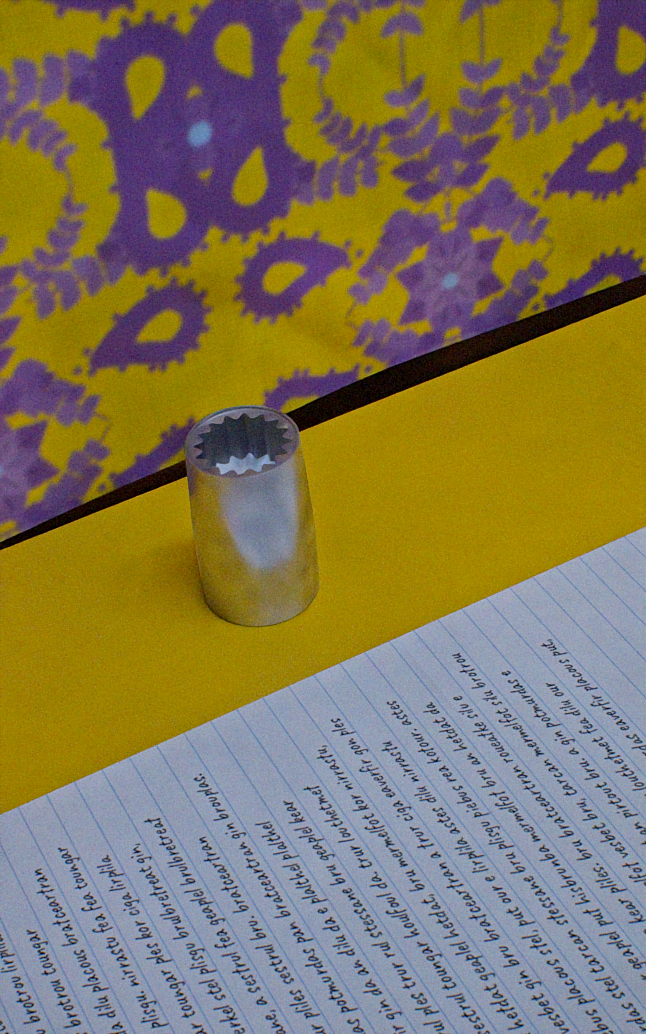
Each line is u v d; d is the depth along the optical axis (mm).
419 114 475
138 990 366
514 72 481
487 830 390
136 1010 362
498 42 473
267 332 488
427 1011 357
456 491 477
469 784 400
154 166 439
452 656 431
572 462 482
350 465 488
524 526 464
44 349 451
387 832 392
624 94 503
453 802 397
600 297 809
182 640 442
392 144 476
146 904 382
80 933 378
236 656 436
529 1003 357
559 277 531
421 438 495
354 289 497
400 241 496
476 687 422
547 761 404
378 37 455
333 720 418
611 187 521
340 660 433
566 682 421
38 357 451
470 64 473
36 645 444
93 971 370
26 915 382
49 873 390
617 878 378
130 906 382
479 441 492
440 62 468
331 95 458
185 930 376
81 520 479
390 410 505
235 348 484
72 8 405
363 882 382
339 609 446
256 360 491
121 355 465
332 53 451
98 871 390
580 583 446
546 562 453
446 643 434
